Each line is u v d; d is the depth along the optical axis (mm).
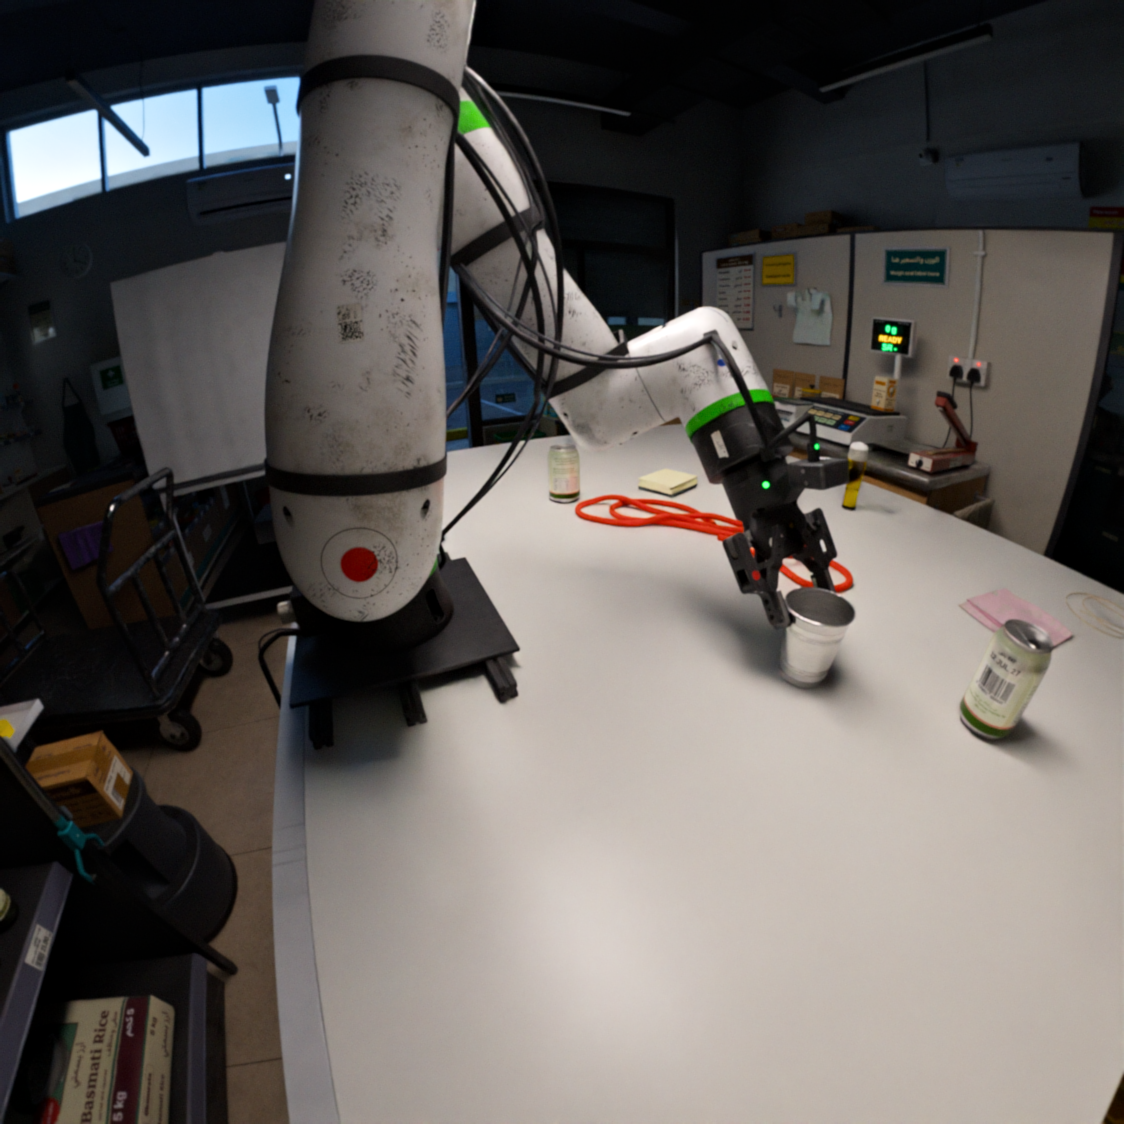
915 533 796
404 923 260
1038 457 1047
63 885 437
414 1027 197
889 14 1271
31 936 333
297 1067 165
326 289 214
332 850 308
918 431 1453
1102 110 1155
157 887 748
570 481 952
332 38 152
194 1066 450
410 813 345
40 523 2362
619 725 430
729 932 246
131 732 1425
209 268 1367
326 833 321
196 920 775
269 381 240
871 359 1553
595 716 442
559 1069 177
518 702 464
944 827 279
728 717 428
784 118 3312
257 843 1097
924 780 325
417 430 268
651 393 484
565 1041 192
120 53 1530
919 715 393
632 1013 205
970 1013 155
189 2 1377
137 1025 432
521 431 474
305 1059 170
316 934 245
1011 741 336
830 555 468
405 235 223
